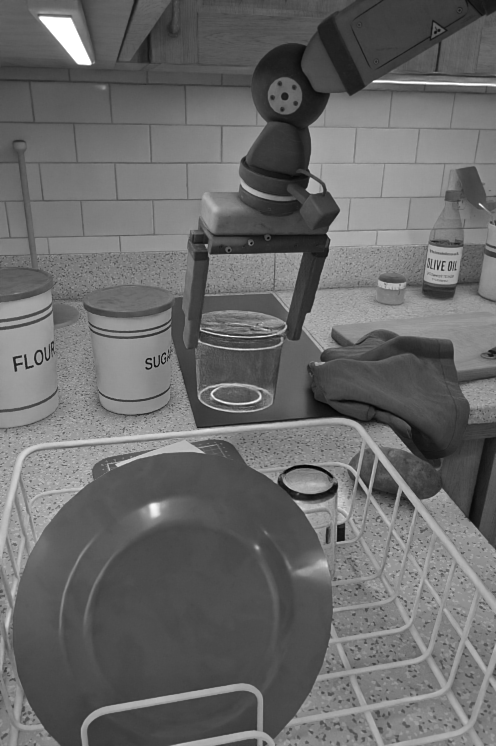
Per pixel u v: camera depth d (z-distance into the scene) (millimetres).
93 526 377
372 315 1289
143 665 365
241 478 404
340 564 593
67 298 1342
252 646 381
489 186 1457
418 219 1454
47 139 1216
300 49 521
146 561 371
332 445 798
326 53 501
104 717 366
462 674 482
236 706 376
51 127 1209
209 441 795
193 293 641
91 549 373
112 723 366
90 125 1222
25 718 440
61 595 368
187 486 393
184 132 1265
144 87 1215
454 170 1418
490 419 926
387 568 590
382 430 838
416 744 405
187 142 1274
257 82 532
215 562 381
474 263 1520
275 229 611
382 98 1321
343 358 952
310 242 637
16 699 427
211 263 1378
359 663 489
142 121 1239
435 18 470
